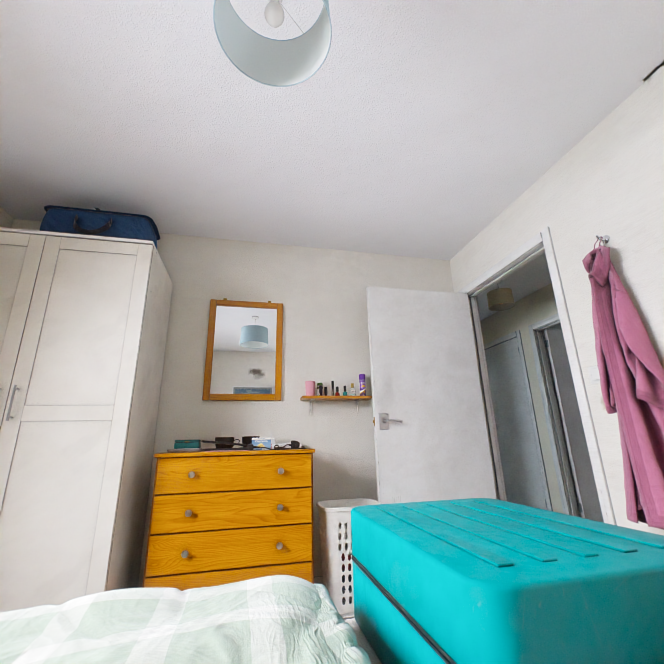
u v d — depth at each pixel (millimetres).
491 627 355
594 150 1866
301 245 2910
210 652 430
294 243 2878
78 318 1841
